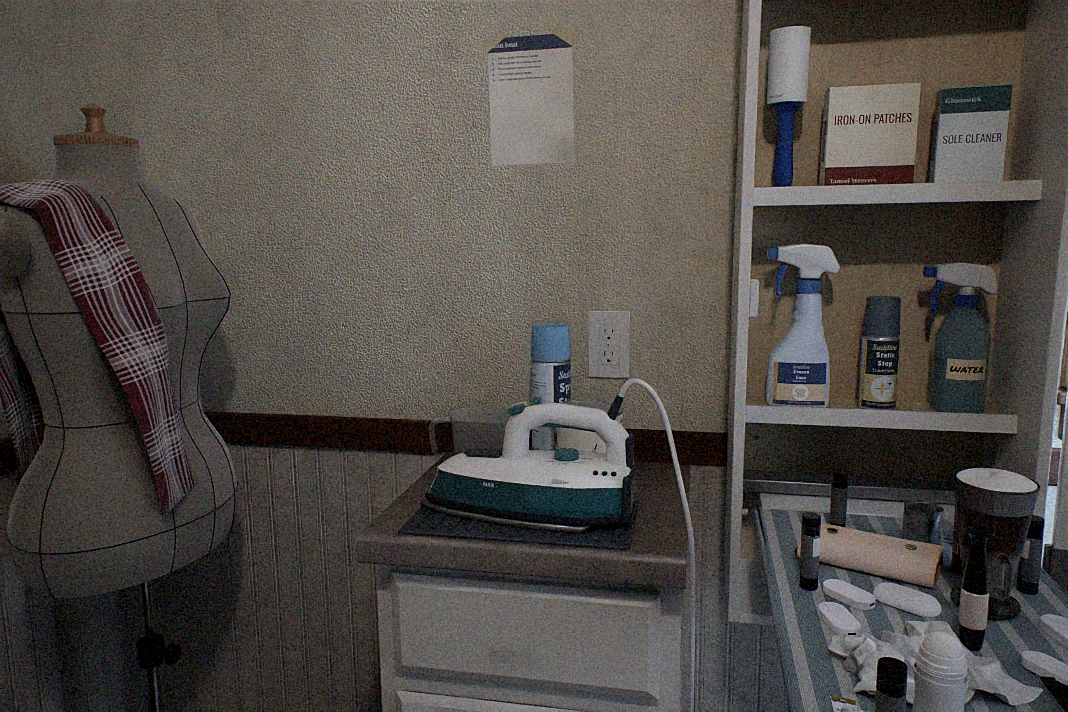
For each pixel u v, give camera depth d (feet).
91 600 5.095
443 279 4.514
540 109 4.233
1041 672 2.441
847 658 2.475
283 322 4.764
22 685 4.611
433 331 4.581
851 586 2.963
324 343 4.734
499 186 4.355
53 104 4.713
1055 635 2.666
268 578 5.102
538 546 3.302
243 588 5.153
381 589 3.619
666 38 4.049
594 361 4.403
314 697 5.189
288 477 4.944
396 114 4.401
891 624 2.759
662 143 4.142
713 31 3.999
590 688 3.432
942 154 3.651
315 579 5.033
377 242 4.555
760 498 3.980
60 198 3.370
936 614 2.804
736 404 3.648
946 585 3.043
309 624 5.100
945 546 3.393
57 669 4.852
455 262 4.482
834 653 2.536
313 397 4.812
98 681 5.181
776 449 4.275
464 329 4.541
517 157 4.302
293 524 4.995
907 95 3.644
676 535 3.400
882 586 2.947
